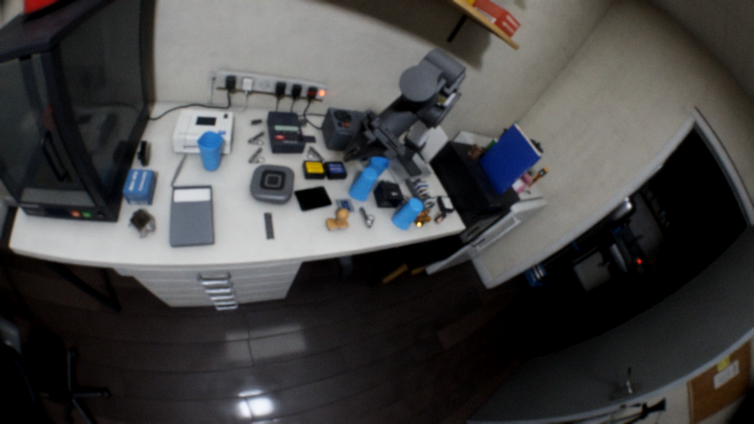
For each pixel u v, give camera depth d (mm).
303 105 919
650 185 1941
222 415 551
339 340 1098
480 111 1376
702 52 426
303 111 942
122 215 352
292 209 640
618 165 1046
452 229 898
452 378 1168
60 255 174
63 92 116
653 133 836
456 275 1775
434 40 887
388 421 857
